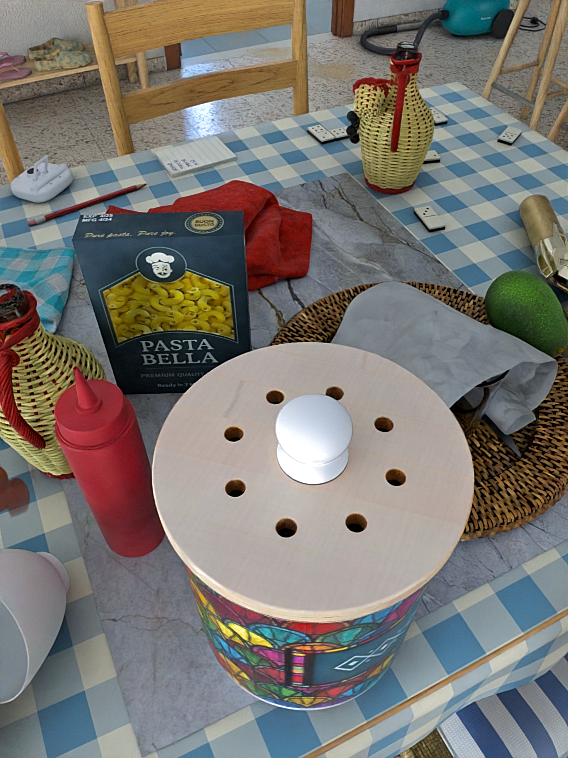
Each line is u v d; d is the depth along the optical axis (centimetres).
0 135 97.8
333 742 41.7
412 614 35.9
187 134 253.8
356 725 42.4
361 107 75.7
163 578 49.4
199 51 314.0
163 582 49.2
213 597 31.6
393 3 325.1
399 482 32.4
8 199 86.7
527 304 59.5
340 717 42.7
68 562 50.5
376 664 38.1
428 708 44.0
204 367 59.6
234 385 35.5
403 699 43.5
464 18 313.1
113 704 43.3
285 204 84.9
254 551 28.7
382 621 31.2
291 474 31.0
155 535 49.8
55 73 249.9
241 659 37.0
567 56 311.1
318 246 78.5
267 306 71.0
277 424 30.1
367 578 27.8
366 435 33.1
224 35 328.8
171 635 46.4
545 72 213.9
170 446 32.6
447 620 47.2
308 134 98.6
